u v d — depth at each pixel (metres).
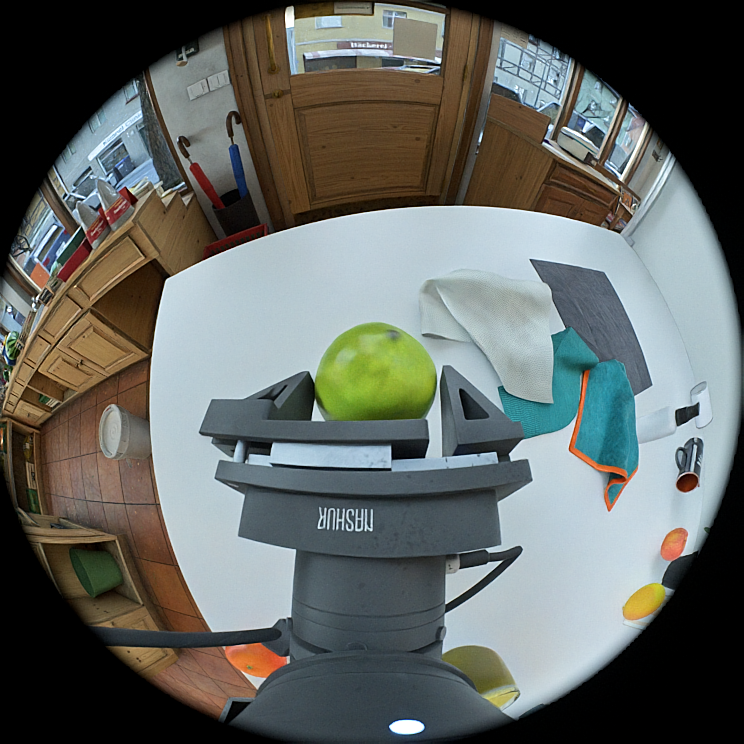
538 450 0.206
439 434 0.215
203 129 0.476
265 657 0.098
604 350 0.246
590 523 0.169
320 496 0.067
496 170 0.867
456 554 0.080
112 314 0.661
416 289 0.269
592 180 0.557
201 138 0.515
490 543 0.051
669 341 0.265
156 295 1.037
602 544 0.154
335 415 0.119
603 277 0.303
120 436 0.648
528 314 0.252
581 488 0.187
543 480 0.195
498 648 0.119
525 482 0.060
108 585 0.328
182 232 0.697
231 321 0.256
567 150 0.574
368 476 0.066
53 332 0.417
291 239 0.301
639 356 0.244
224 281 0.278
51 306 0.322
